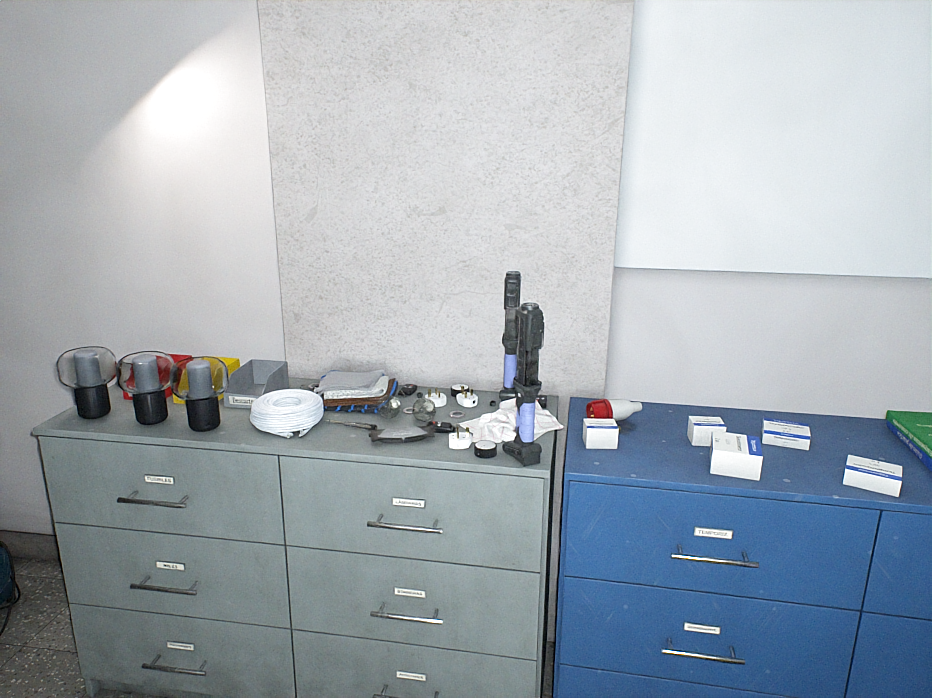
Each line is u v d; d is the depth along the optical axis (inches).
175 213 81.41
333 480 62.51
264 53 69.64
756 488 56.17
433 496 61.25
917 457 61.75
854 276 70.86
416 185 70.90
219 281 83.02
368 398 69.64
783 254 69.68
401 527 60.73
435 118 68.64
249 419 68.37
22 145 82.15
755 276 72.45
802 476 58.17
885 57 63.40
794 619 58.76
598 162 67.25
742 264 70.62
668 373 77.02
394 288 74.55
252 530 65.63
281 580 66.77
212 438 64.27
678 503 57.48
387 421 68.07
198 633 70.43
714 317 74.38
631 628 61.73
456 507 61.18
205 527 66.44
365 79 68.70
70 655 82.39
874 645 58.21
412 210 71.73
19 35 78.32
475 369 75.71
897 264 68.23
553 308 72.23
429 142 69.42
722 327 74.55
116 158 80.65
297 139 71.60
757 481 57.27
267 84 70.48
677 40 65.72
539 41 65.02
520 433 59.41
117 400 72.86
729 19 64.53
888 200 66.72
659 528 58.43
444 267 72.93
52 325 88.74
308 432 65.58
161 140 79.09
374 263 74.11
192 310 84.77
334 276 75.32
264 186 78.61
